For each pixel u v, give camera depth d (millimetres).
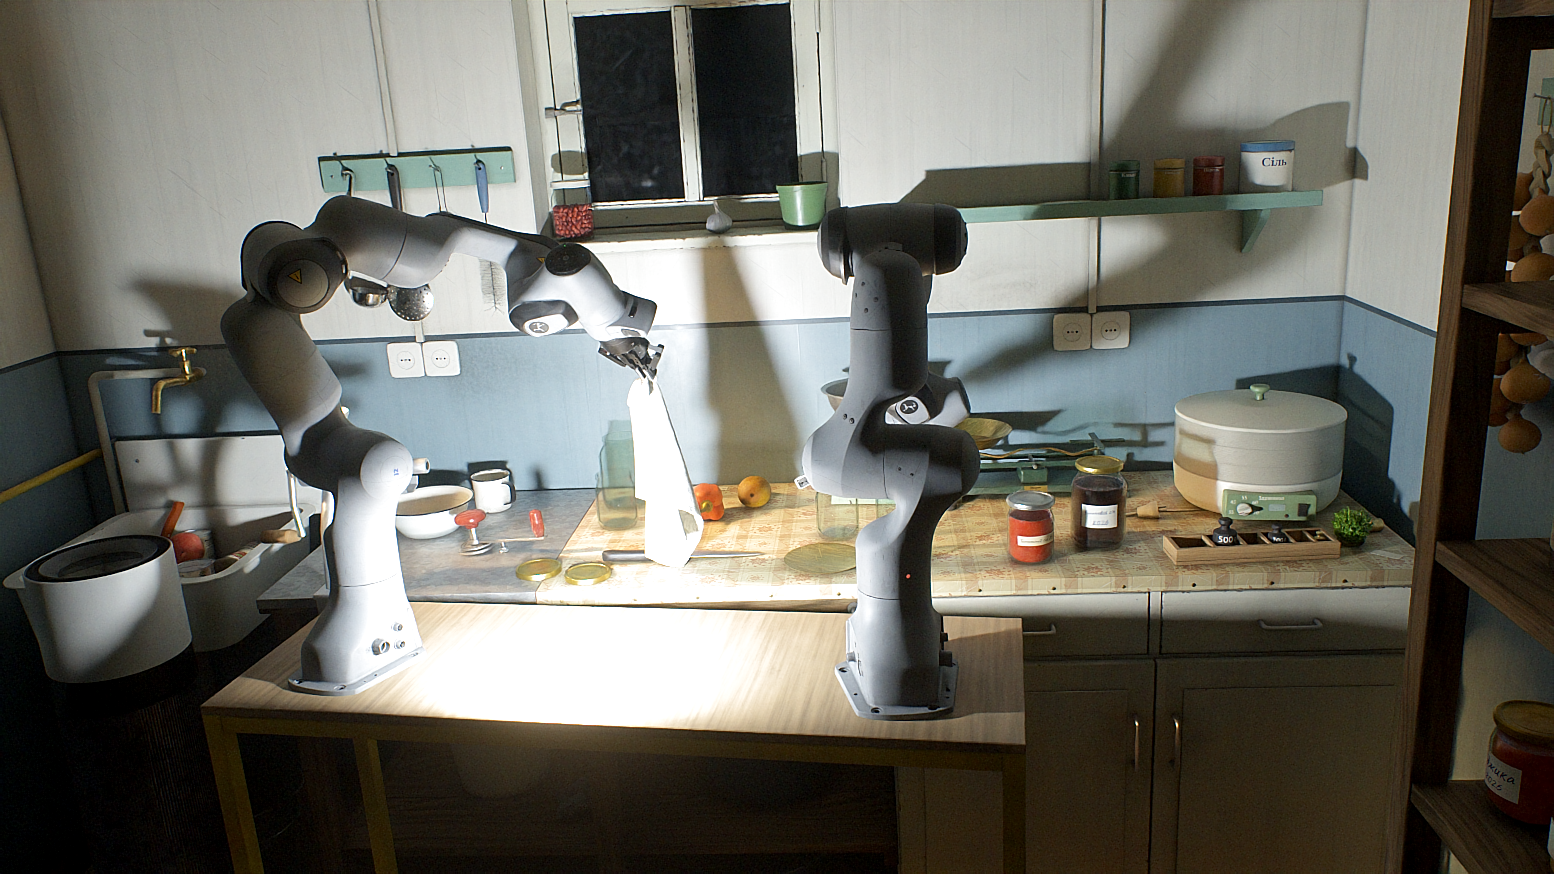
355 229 1713
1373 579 2126
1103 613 2210
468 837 2496
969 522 2470
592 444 2827
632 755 2775
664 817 2525
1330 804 2264
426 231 1785
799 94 2703
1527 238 1783
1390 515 2426
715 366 2754
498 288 2707
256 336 1693
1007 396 2729
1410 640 1404
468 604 2140
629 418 2803
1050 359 2699
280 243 1656
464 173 2648
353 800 3082
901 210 1700
